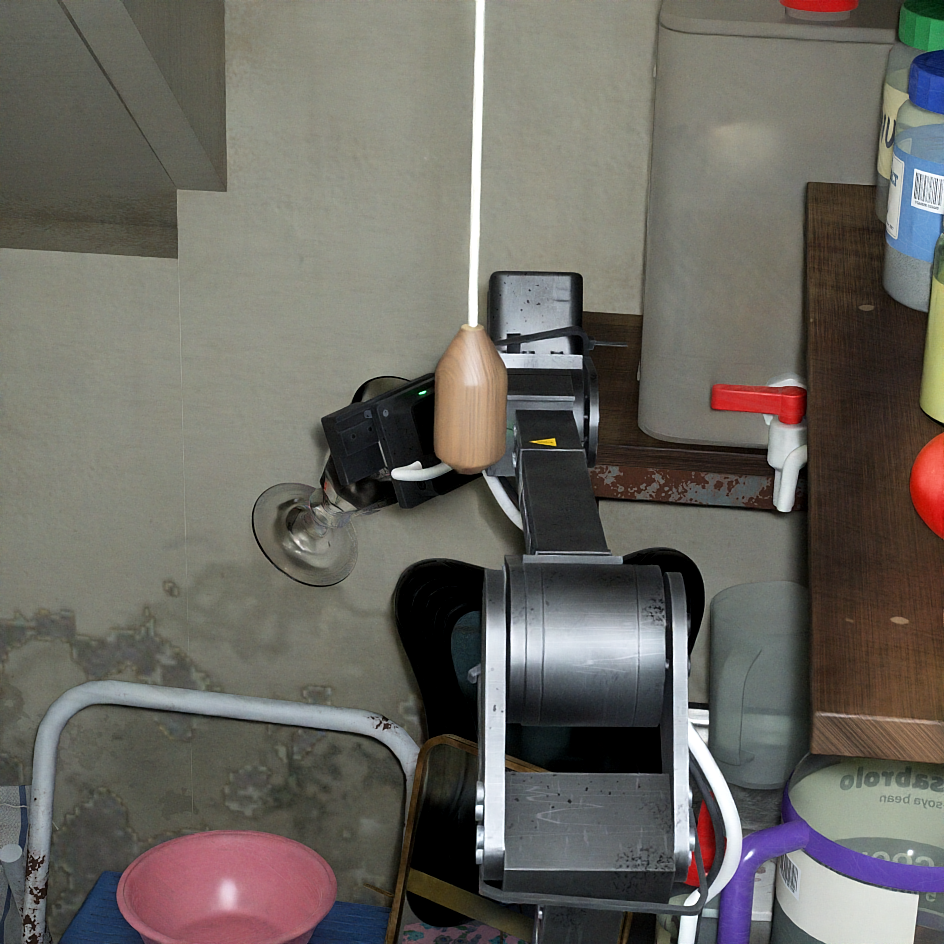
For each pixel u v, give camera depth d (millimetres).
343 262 2344
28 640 2552
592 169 2278
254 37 2268
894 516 1133
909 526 1123
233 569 2490
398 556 2461
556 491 1176
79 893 2669
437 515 2437
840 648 1006
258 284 2364
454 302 2346
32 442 2461
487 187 2297
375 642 2502
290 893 2337
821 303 1417
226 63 2281
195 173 2285
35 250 2379
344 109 2285
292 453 2430
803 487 1996
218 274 2365
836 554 1092
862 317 1396
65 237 2419
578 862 954
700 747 1079
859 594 1054
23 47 1998
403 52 2256
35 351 2421
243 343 2390
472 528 2438
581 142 2269
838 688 973
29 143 2240
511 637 973
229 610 2509
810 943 1485
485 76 2255
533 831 962
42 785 2256
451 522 2438
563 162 2278
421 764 1568
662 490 2012
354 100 2280
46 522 2495
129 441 2447
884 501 1149
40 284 2392
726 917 1469
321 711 2206
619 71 2238
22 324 2411
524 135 2273
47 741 2252
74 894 2670
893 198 1405
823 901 1467
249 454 2437
